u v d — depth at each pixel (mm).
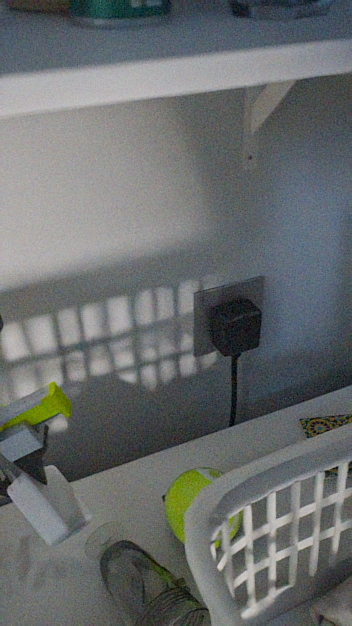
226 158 761
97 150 685
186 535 469
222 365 950
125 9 305
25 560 702
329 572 642
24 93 235
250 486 518
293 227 866
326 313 991
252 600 595
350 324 1031
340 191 869
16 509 762
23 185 670
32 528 738
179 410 962
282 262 892
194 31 302
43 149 659
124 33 299
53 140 659
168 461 824
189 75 259
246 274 874
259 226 839
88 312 793
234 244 837
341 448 554
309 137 798
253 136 757
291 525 576
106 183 711
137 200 739
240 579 568
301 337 995
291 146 793
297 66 279
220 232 816
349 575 662
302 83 752
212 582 431
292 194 835
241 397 1009
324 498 578
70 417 873
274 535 566
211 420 1007
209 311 873
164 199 754
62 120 652
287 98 754
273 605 622
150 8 310
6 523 745
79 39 288
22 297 741
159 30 305
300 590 633
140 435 954
